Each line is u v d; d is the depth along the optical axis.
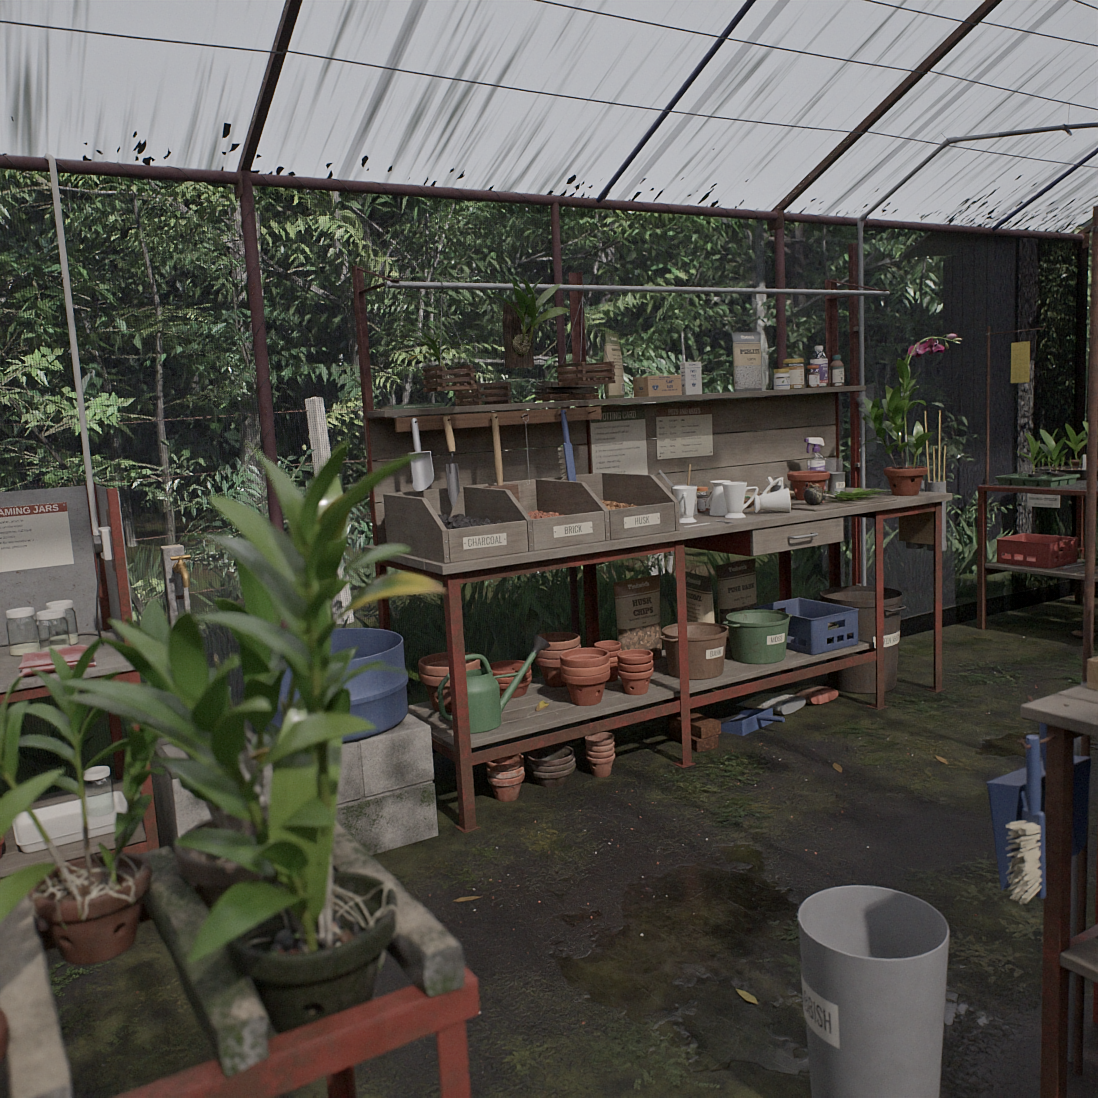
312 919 0.956
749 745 3.753
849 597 4.560
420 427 3.352
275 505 3.388
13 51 2.616
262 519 0.857
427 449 3.565
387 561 3.427
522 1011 2.179
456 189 3.636
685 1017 2.127
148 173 3.089
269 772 2.786
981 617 5.315
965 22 3.526
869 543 5.048
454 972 1.010
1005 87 4.091
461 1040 1.034
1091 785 3.218
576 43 3.162
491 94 3.277
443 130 3.383
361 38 2.904
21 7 2.498
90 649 1.161
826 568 4.900
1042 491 4.933
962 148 4.345
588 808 3.250
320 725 0.877
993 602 5.626
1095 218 1.667
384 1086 1.960
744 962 2.321
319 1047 0.946
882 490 4.436
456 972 1.011
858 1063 1.653
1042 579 5.851
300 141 3.248
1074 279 5.747
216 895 1.177
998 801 1.669
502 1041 2.079
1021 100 4.218
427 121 3.318
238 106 3.027
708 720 3.765
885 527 5.102
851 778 3.382
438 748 3.239
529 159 3.671
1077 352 5.794
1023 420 5.615
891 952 1.834
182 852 1.188
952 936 2.383
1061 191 5.174
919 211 4.948
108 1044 2.140
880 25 3.497
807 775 3.428
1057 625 5.296
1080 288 5.735
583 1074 1.963
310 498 0.820
